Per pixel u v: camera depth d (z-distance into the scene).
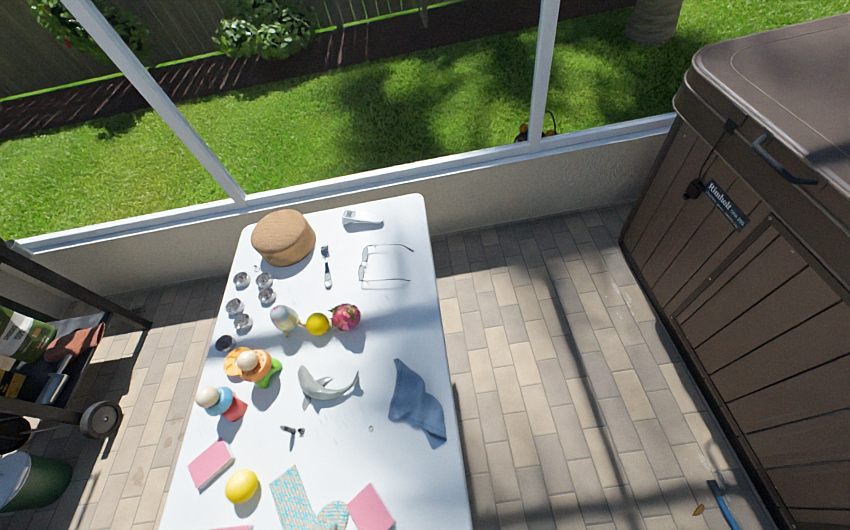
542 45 1.278
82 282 2.037
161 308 2.041
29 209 2.823
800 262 0.896
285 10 3.241
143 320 1.934
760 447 1.131
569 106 2.575
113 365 1.861
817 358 0.896
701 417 1.336
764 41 1.096
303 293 1.039
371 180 1.705
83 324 1.745
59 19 3.074
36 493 1.417
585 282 1.739
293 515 0.710
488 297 1.770
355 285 1.028
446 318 1.736
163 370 1.799
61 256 1.842
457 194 1.810
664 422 1.344
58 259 1.858
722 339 1.212
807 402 0.944
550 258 1.851
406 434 0.773
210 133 3.101
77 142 3.414
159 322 1.984
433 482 0.713
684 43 2.833
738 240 1.073
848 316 0.808
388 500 0.706
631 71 2.737
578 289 1.723
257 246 1.059
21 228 2.702
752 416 1.141
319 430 0.805
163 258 1.948
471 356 1.605
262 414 0.846
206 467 0.776
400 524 0.680
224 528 0.704
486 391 1.506
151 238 1.811
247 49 3.278
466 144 2.482
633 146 1.685
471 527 0.665
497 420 1.434
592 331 1.591
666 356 1.482
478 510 1.270
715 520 1.162
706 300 1.257
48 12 3.115
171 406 1.678
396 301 0.976
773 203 0.910
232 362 0.918
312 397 0.852
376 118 2.862
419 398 0.793
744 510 1.165
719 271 1.166
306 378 0.845
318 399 0.847
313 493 0.733
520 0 3.819
